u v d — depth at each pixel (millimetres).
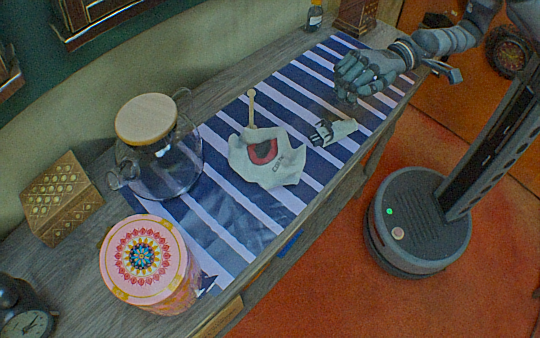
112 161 492
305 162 516
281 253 997
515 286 1084
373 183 1429
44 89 346
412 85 668
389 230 1047
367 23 770
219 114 571
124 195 454
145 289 285
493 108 1372
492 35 1142
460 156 1565
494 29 1111
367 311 1060
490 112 1398
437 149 1585
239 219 446
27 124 355
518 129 677
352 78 481
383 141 1048
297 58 691
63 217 374
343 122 543
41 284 338
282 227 444
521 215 1334
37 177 389
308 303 1077
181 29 521
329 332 1007
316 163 517
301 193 480
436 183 1181
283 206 465
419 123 1696
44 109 373
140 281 290
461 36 606
